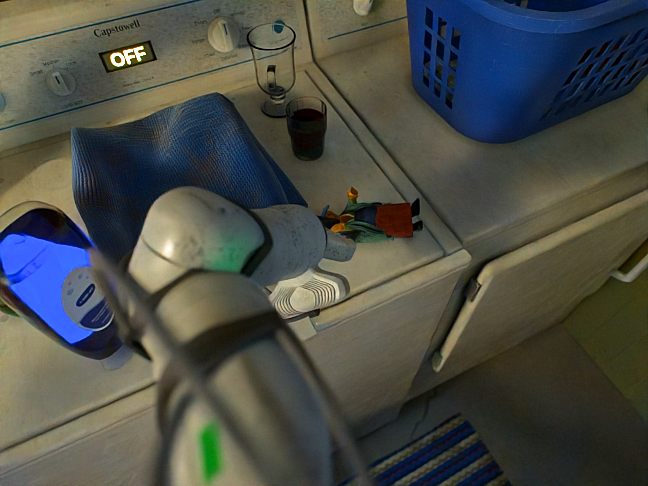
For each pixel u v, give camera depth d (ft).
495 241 2.415
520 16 1.786
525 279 2.856
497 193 2.373
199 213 0.907
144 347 0.835
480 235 2.234
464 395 4.753
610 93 2.671
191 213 0.902
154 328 0.340
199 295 0.735
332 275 1.457
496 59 2.074
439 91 2.855
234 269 0.984
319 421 0.558
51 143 2.634
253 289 0.788
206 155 2.378
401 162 2.517
